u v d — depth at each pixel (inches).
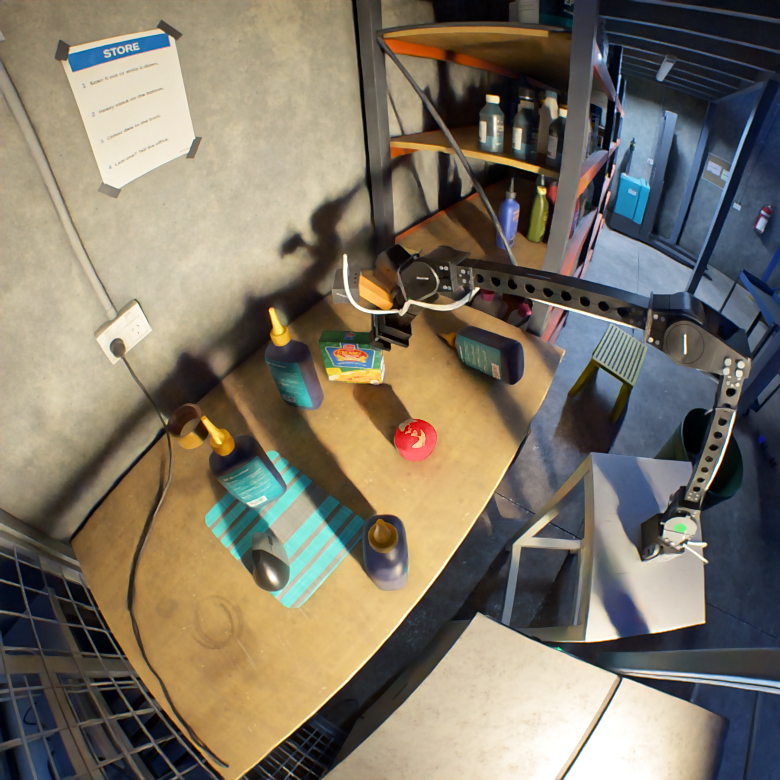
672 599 16.85
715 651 8.24
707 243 74.31
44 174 9.65
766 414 60.35
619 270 110.07
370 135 31.07
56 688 8.30
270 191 27.63
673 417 65.71
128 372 23.81
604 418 67.96
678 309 10.74
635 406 69.16
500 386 30.71
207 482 25.77
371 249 44.89
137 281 21.16
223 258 27.50
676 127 89.51
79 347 18.53
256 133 22.46
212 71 15.06
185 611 18.40
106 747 8.50
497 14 32.33
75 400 19.56
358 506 24.35
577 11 10.18
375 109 27.98
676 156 101.58
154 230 20.26
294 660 16.81
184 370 29.37
